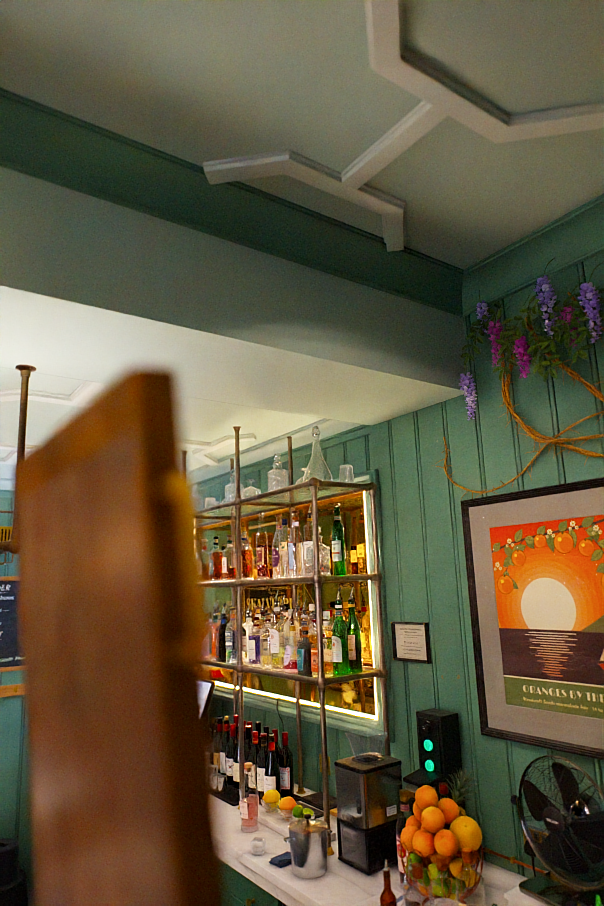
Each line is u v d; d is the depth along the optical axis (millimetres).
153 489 428
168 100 1621
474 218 2197
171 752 401
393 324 2438
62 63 1496
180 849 393
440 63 1535
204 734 416
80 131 1695
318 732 3267
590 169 1955
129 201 1843
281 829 2687
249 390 2510
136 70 1524
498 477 2479
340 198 2057
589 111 1691
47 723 650
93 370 2223
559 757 1971
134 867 452
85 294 1725
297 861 2294
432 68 1541
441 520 2701
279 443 3737
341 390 2552
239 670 3139
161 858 412
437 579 2690
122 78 1546
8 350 2016
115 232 1814
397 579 2888
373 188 2004
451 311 2646
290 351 2111
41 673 668
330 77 1566
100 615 507
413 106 1671
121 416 459
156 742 416
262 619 3456
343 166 1900
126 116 1670
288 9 1377
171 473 438
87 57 1482
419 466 2839
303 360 2199
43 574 655
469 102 1631
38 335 1908
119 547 469
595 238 2206
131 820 456
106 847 503
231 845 2593
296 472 3644
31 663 705
